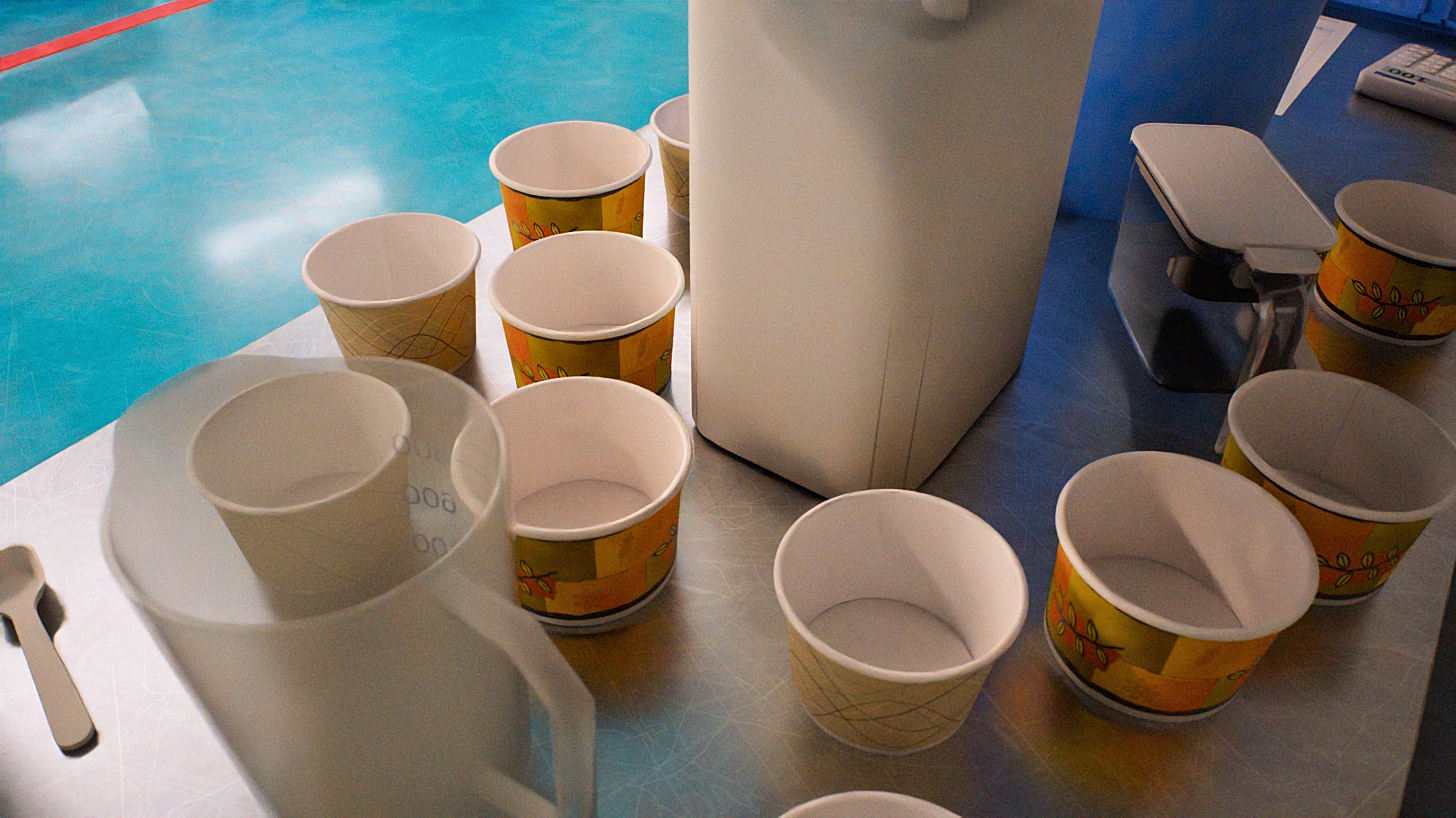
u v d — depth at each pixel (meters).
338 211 1.078
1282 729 0.405
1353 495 0.498
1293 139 0.823
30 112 1.272
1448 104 0.849
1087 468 0.429
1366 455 0.487
